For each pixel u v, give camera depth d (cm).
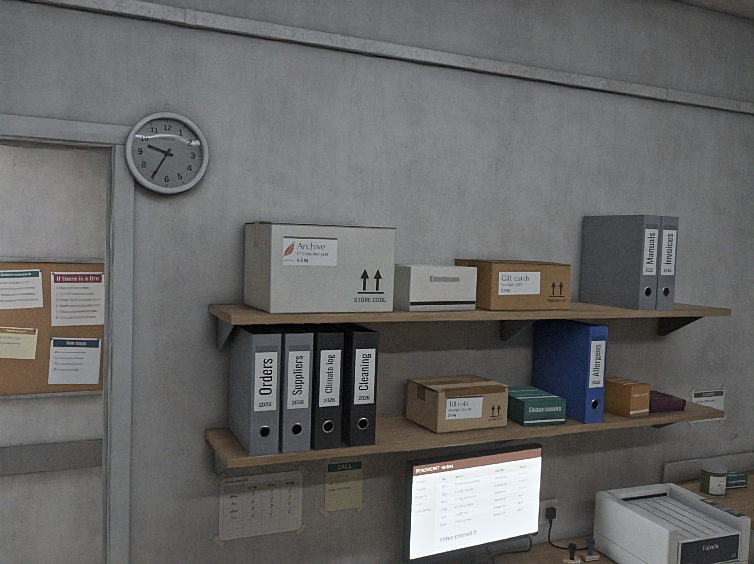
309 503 219.2
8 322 288.3
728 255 289.3
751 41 286.1
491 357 243.8
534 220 247.3
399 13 220.2
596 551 252.4
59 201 293.9
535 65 242.9
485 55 234.3
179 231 196.9
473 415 212.3
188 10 191.1
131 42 188.3
